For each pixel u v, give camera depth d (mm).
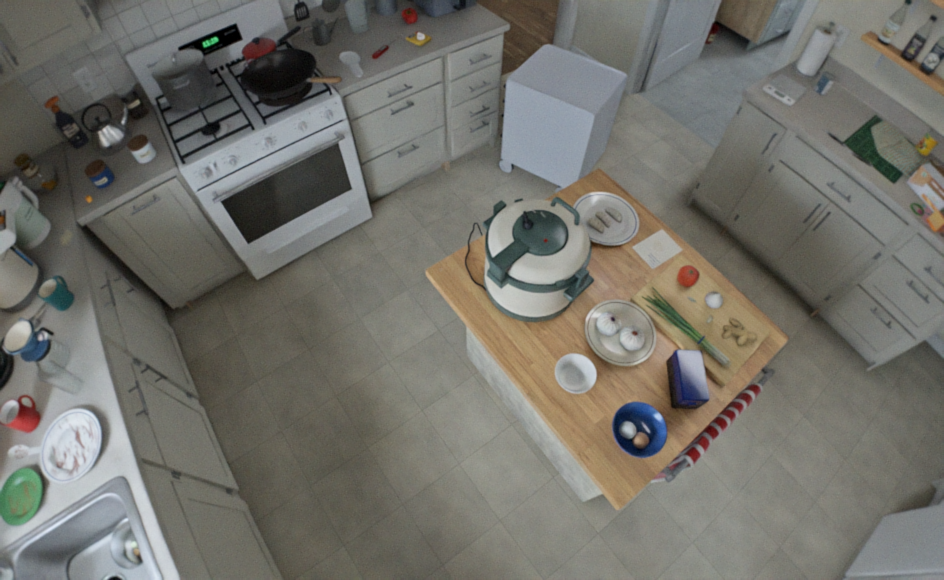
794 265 2342
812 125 1926
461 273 1476
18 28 1236
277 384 2211
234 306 2436
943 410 2115
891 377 2229
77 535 1114
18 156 1663
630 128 3224
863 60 1971
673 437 1205
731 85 3568
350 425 2114
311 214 2362
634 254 1522
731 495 1945
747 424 2117
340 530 1873
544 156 2616
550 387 1281
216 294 2475
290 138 1967
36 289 1401
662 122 3272
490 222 1304
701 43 3601
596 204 1626
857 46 1960
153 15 1754
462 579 1782
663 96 3442
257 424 2104
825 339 2356
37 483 1074
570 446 1195
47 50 1349
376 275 2549
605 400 1261
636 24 3036
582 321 1390
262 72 1943
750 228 2478
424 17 2318
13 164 1753
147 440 1325
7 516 1017
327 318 2406
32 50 1312
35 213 1494
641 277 1474
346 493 1954
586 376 1274
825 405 2158
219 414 2123
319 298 2469
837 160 1834
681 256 1493
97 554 1169
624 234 1547
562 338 1360
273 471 1993
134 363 1591
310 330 2368
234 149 1837
